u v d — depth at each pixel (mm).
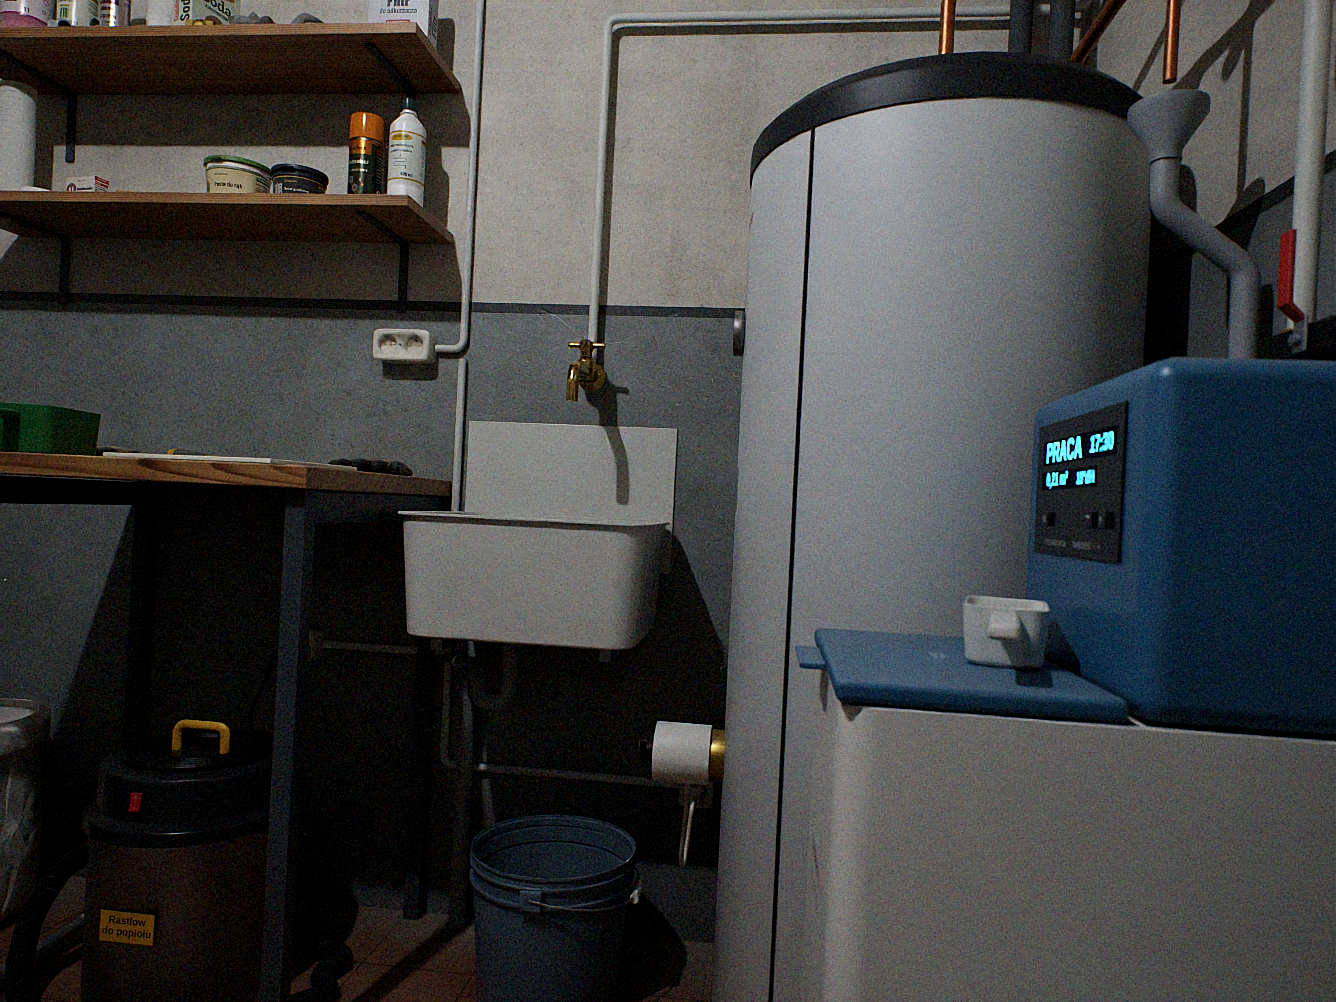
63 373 1836
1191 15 1202
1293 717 636
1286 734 698
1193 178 1171
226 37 1568
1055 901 656
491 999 1371
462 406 1718
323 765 1761
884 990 670
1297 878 636
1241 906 641
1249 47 1047
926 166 1045
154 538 1795
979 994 662
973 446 1029
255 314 1786
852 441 1078
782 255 1175
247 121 1793
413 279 1748
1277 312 959
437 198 1744
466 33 1739
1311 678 634
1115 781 652
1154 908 648
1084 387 1050
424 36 1555
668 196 1689
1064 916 655
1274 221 974
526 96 1724
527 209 1722
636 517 1685
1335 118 877
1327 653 633
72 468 1230
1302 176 807
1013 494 1028
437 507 1696
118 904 1294
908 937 668
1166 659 646
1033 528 926
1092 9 1596
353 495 1349
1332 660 632
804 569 1116
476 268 1733
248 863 1357
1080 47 1255
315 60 1634
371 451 1755
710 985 1519
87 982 1322
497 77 1731
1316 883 635
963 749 665
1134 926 649
